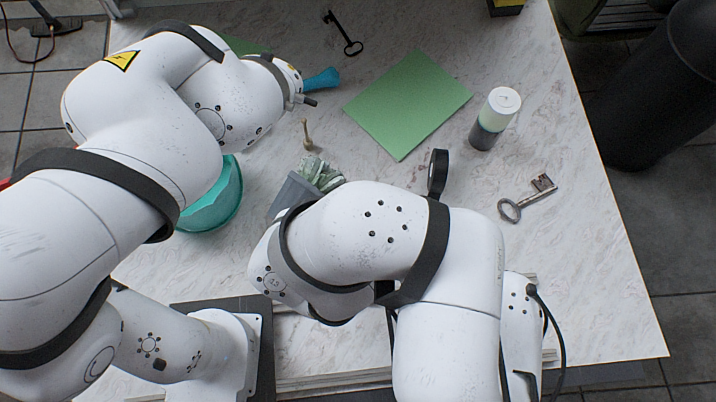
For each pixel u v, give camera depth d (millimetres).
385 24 1015
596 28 1704
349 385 745
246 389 702
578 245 832
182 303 766
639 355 764
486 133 838
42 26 2052
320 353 763
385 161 893
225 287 802
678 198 1778
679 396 1525
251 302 767
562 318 785
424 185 874
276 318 783
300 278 402
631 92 1534
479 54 986
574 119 928
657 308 1626
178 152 327
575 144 907
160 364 464
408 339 327
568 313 788
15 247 235
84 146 300
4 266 232
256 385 721
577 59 2015
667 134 1544
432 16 1023
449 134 915
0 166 1818
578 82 1971
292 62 977
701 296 1643
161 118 326
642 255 1696
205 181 352
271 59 462
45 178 269
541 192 857
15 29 2062
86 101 310
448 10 1030
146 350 472
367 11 1028
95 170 279
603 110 1691
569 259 823
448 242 325
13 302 238
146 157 307
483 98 946
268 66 455
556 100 944
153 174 307
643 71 1467
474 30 1009
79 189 269
